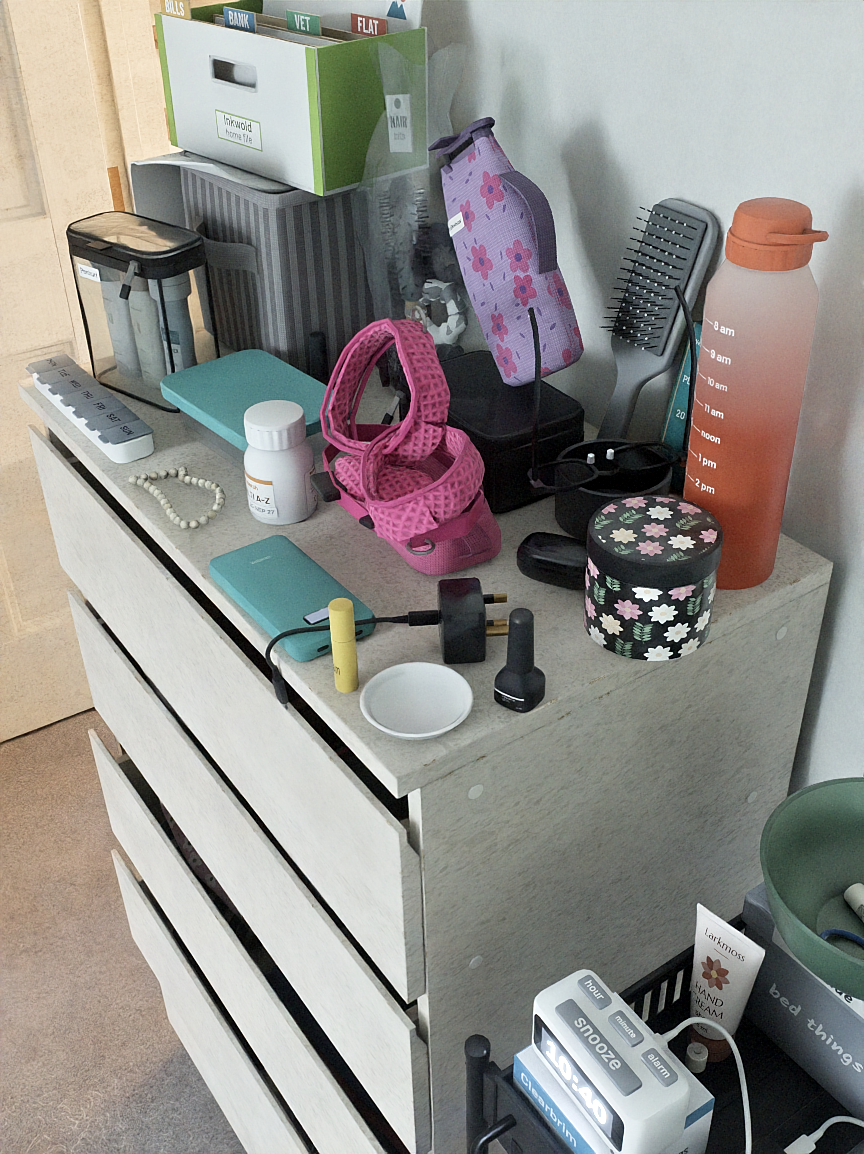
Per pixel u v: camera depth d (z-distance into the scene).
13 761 2.388
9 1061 1.842
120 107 1.996
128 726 1.335
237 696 0.956
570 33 1.001
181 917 1.384
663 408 1.064
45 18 1.837
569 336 0.945
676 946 1.078
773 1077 0.869
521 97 1.080
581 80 1.009
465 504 0.834
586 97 1.011
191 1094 1.792
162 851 1.345
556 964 0.966
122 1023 1.893
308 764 0.869
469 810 0.800
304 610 0.859
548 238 0.928
